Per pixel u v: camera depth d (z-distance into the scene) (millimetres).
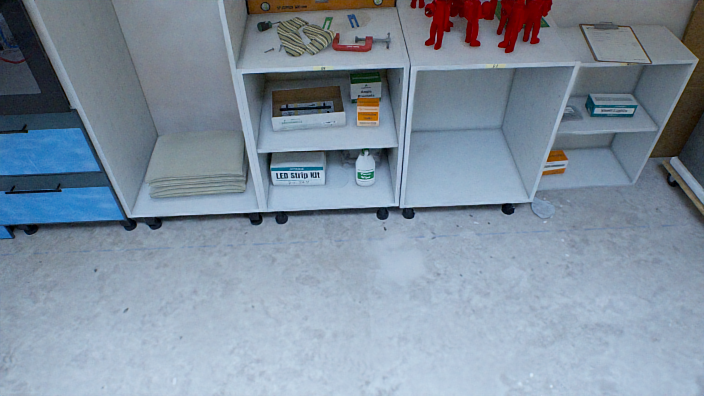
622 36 2186
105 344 1999
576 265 2235
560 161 2554
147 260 2288
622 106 2338
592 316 2056
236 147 2352
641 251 2282
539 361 1925
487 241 2337
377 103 2071
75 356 1964
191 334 2027
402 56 1806
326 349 1975
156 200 2314
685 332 1996
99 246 2348
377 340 1999
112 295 2159
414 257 2279
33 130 1878
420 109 2535
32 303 2134
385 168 2441
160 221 2428
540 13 1774
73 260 2292
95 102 1950
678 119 2573
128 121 2261
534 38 1848
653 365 1903
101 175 2054
